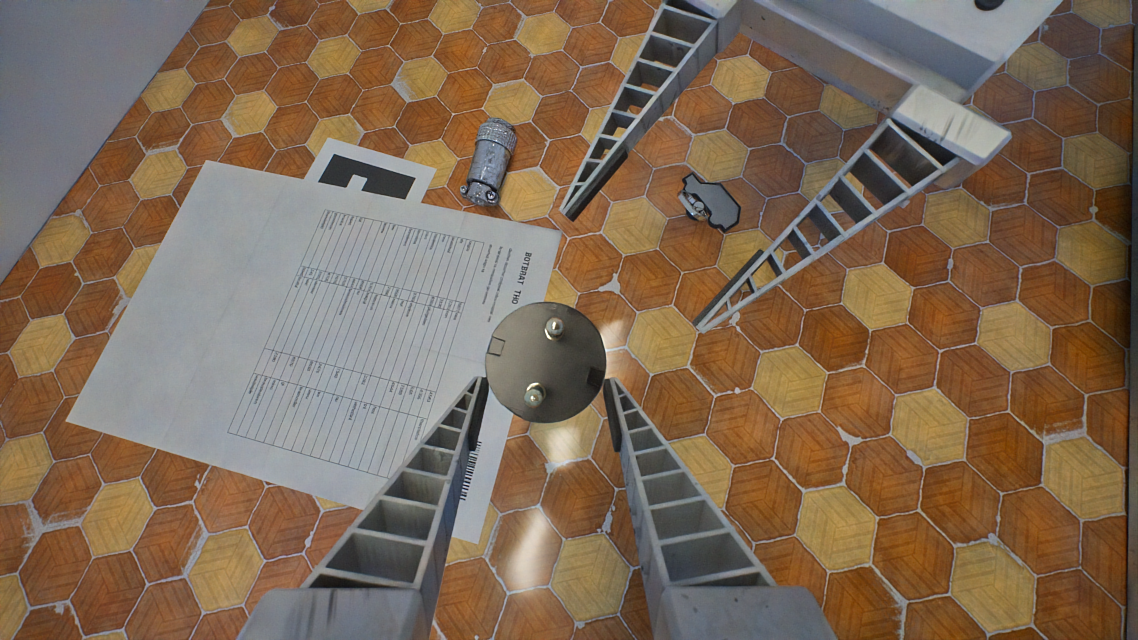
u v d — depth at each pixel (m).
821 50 0.145
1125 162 0.311
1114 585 0.240
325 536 0.271
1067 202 0.305
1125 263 0.290
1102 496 0.253
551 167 0.337
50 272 0.337
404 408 0.290
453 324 0.305
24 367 0.315
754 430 0.274
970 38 0.114
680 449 0.273
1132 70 0.332
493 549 0.264
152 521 0.280
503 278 0.313
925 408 0.272
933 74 0.128
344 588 0.081
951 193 0.312
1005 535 0.250
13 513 0.286
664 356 0.291
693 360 0.289
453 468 0.114
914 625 0.240
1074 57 0.338
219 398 0.300
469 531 0.267
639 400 0.283
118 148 0.367
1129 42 0.339
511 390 0.130
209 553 0.272
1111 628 0.235
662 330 0.296
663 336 0.294
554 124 0.348
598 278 0.309
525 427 0.283
